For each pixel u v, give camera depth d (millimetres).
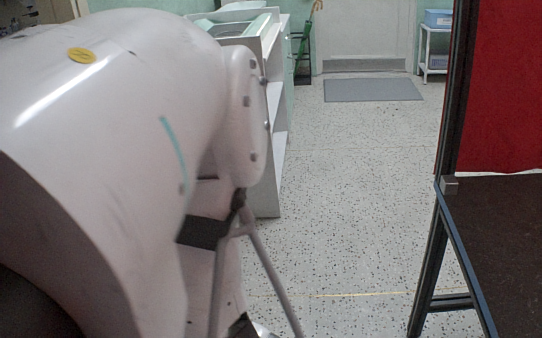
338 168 2321
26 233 69
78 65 88
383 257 1663
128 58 107
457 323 1323
